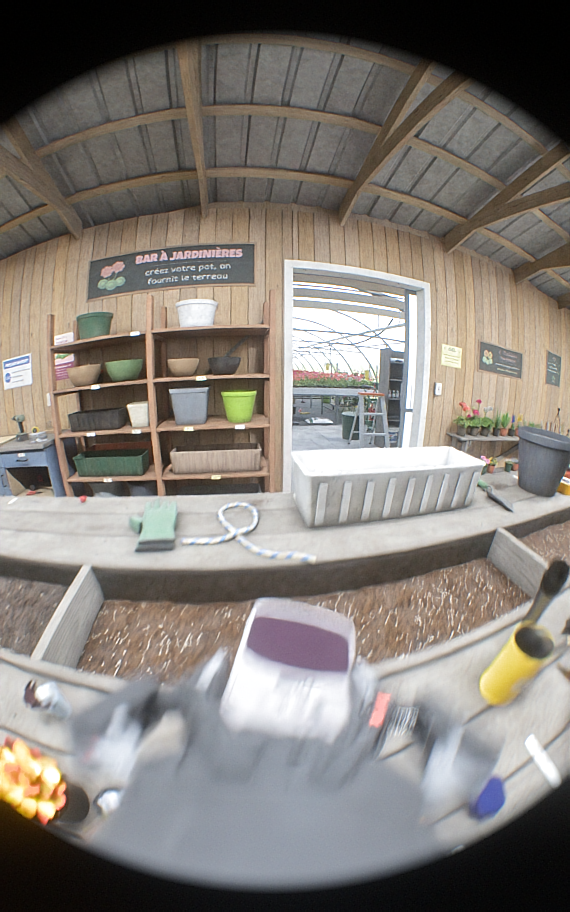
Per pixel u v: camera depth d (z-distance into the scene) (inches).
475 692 10.35
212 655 18.79
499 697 8.94
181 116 32.00
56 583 22.01
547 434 37.41
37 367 80.69
